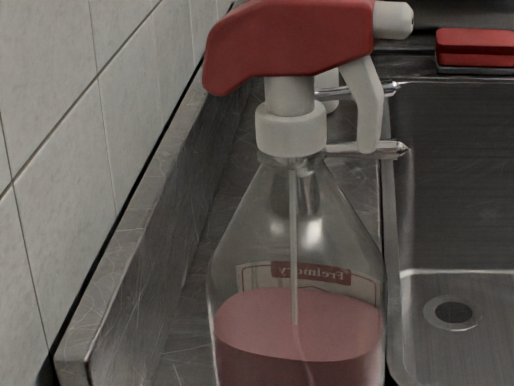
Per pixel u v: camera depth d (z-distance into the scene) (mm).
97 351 432
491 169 1071
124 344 483
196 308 626
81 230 512
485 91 1028
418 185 1092
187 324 608
